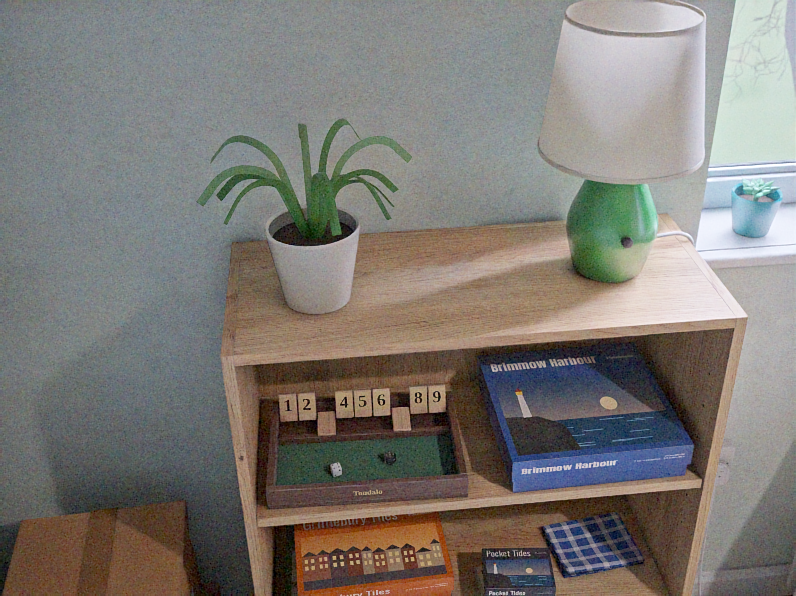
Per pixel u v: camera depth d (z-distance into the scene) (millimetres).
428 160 1578
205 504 1920
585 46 1255
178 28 1424
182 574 1637
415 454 1591
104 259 1610
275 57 1462
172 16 1414
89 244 1593
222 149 1530
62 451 1812
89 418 1779
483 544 1852
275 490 1480
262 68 1469
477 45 1486
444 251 1556
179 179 1549
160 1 1401
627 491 1535
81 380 1733
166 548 1680
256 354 1314
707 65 1543
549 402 1608
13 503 1866
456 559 1820
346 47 1465
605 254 1416
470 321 1374
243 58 1457
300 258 1329
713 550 2152
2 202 1538
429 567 1656
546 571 1713
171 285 1650
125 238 1594
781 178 1851
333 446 1613
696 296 1420
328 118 1522
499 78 1517
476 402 1724
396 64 1488
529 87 1531
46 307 1647
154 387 1758
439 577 1636
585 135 1293
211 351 1730
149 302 1663
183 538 1700
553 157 1347
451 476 1499
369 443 1618
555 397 1620
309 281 1355
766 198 1770
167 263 1627
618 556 1802
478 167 1595
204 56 1450
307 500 1495
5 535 1907
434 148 1568
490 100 1535
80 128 1488
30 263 1600
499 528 1888
